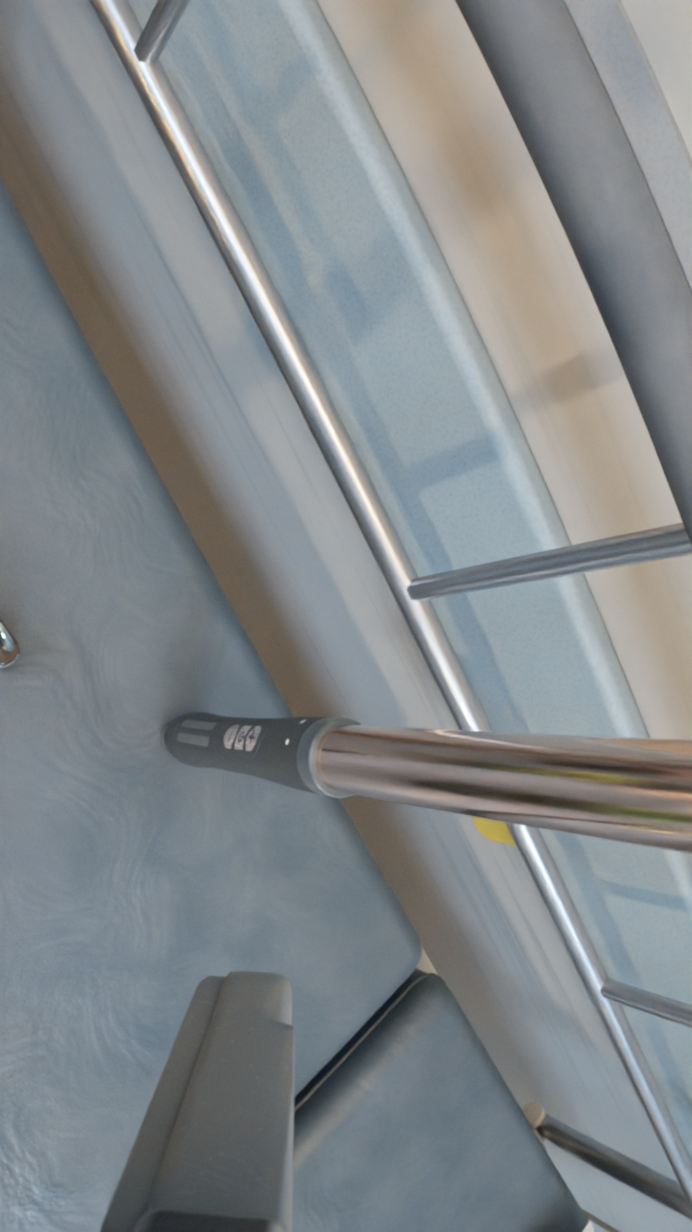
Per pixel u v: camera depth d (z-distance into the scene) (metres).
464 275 0.388
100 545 0.389
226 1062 0.068
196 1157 0.055
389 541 0.401
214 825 0.416
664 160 0.283
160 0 0.300
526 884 0.677
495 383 0.401
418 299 0.390
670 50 0.261
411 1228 0.475
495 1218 0.522
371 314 0.419
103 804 0.380
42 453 0.374
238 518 0.704
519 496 0.415
